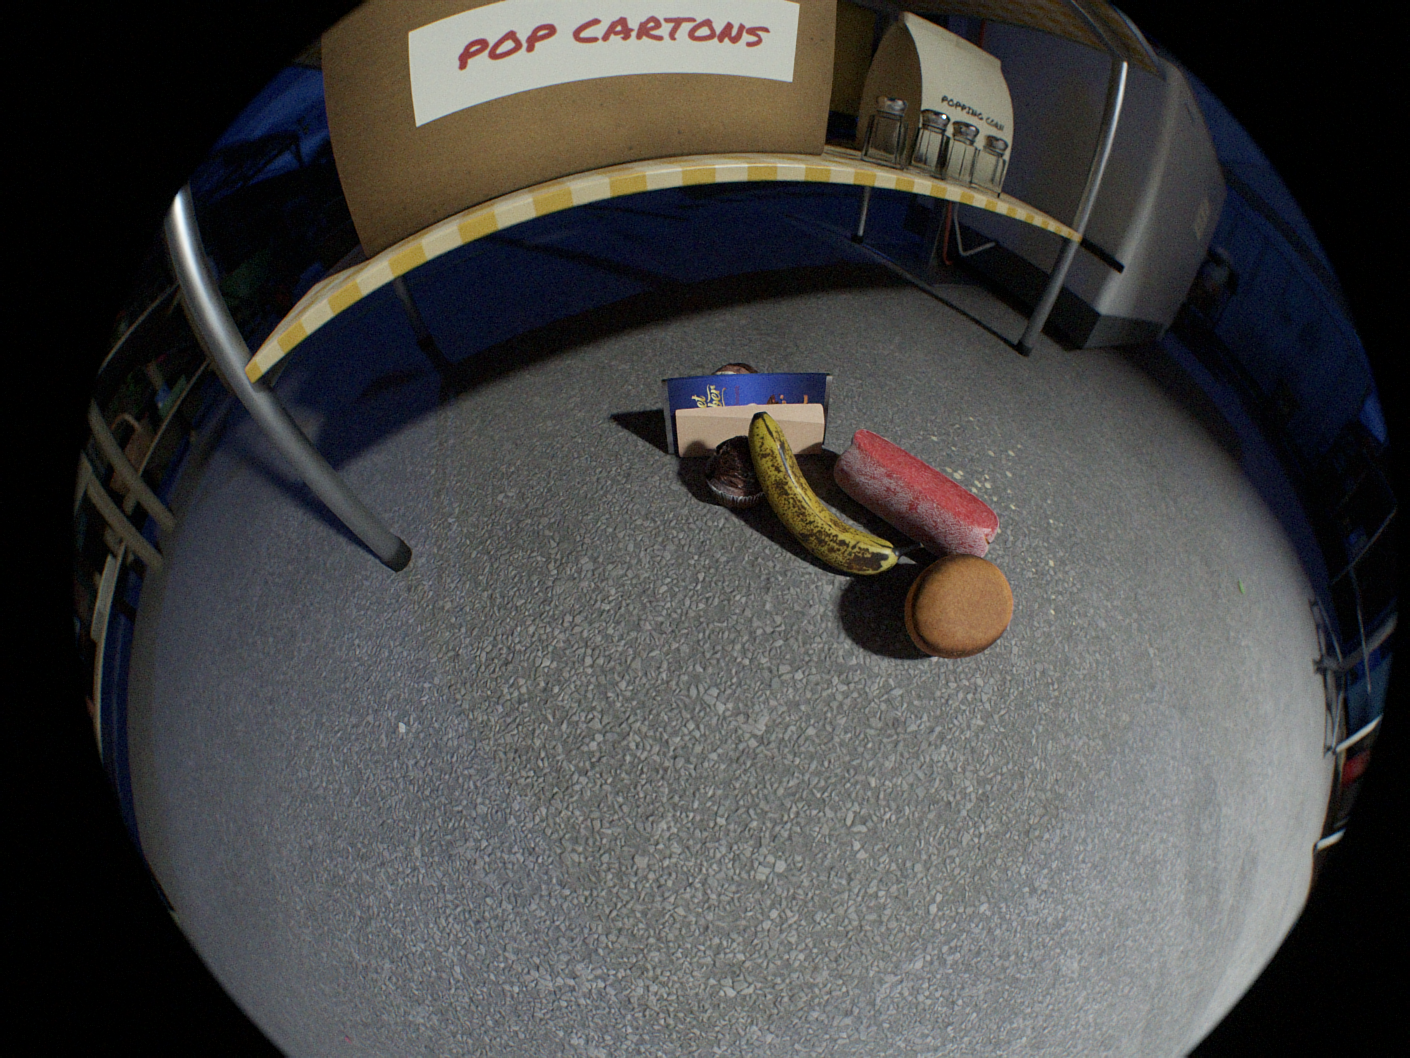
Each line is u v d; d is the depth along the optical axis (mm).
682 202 1023
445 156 136
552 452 429
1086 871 211
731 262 706
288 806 200
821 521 339
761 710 303
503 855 233
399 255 145
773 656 324
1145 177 222
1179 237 346
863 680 315
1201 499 463
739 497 370
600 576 355
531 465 419
